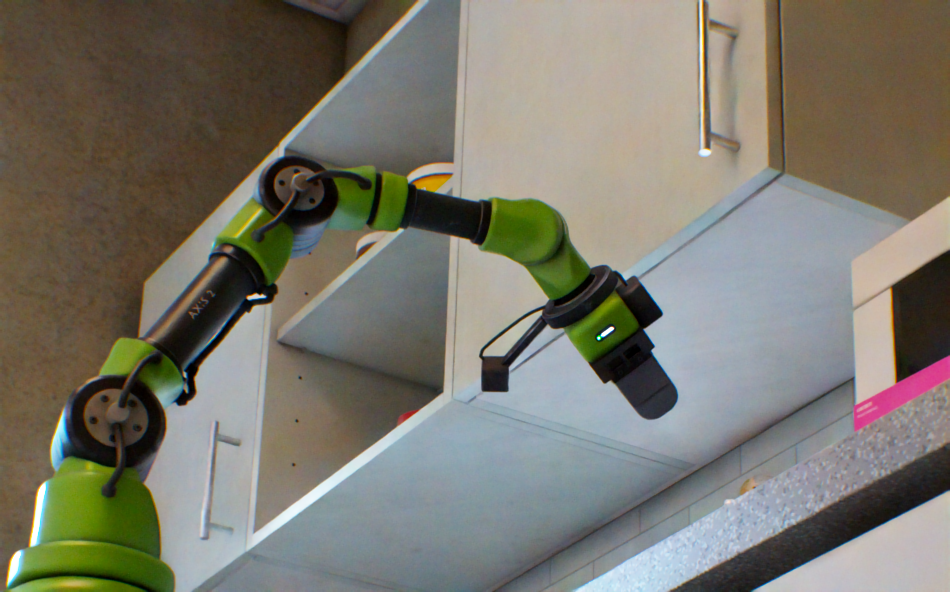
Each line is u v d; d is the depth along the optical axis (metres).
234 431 3.087
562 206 2.432
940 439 1.322
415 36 2.950
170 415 3.320
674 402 1.945
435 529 2.867
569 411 2.562
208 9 3.877
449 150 3.187
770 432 2.578
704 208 2.181
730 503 1.492
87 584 1.597
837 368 2.452
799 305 2.332
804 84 2.168
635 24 2.393
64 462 1.677
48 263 3.535
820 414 2.504
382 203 1.852
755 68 2.165
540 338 2.413
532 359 2.453
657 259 2.260
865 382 1.681
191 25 3.846
